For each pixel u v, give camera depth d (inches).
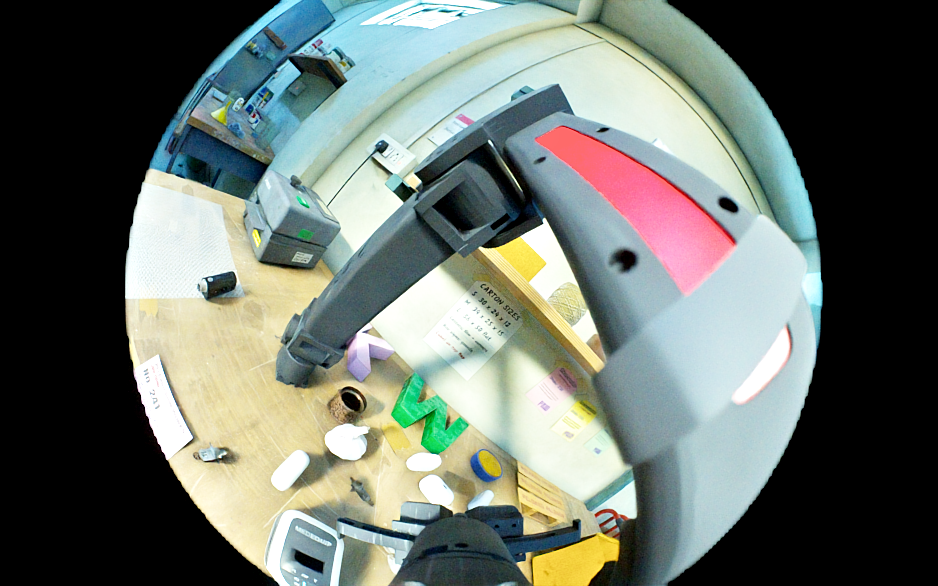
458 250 6.50
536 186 2.68
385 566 4.04
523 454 22.69
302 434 7.77
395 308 23.89
